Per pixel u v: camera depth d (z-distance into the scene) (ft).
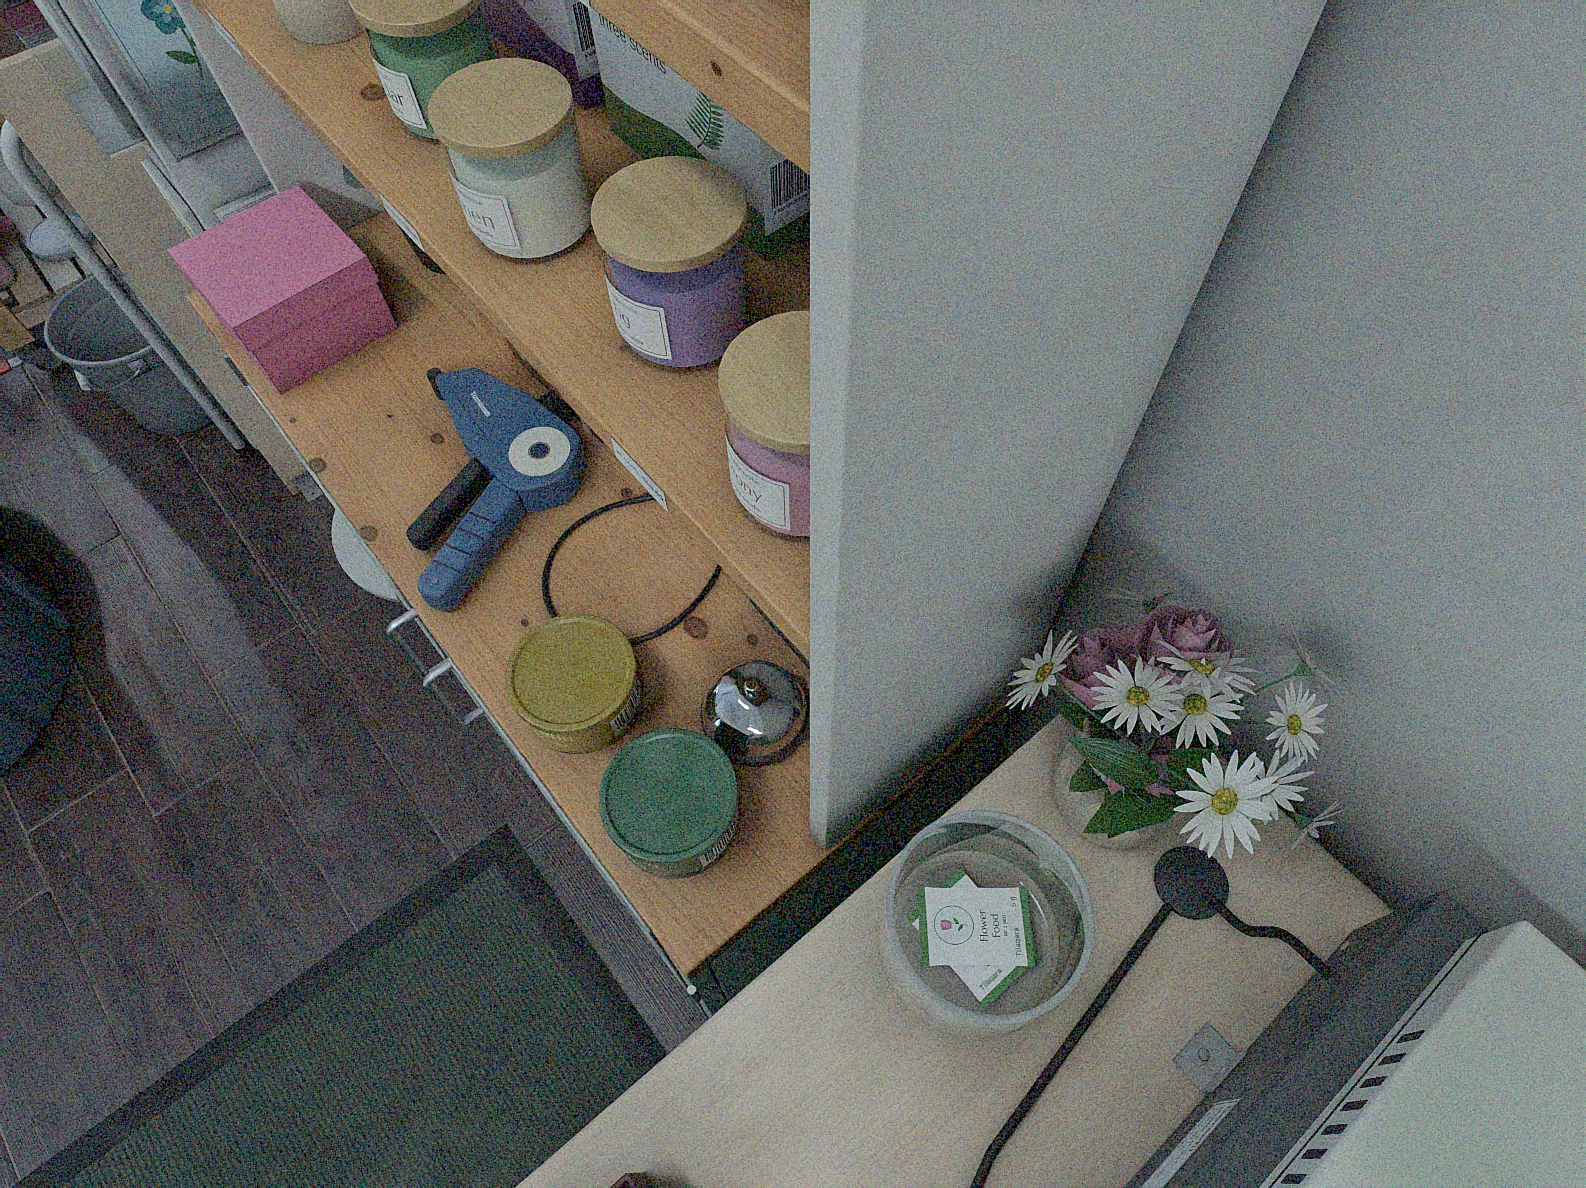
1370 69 1.161
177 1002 4.739
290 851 5.093
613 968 4.790
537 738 2.580
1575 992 1.427
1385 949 1.633
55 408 6.592
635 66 2.002
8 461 6.376
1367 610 1.638
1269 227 1.380
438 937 4.859
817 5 0.702
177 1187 4.347
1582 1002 1.420
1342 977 1.702
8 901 4.985
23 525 6.126
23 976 4.806
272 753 5.361
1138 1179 1.680
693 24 0.858
